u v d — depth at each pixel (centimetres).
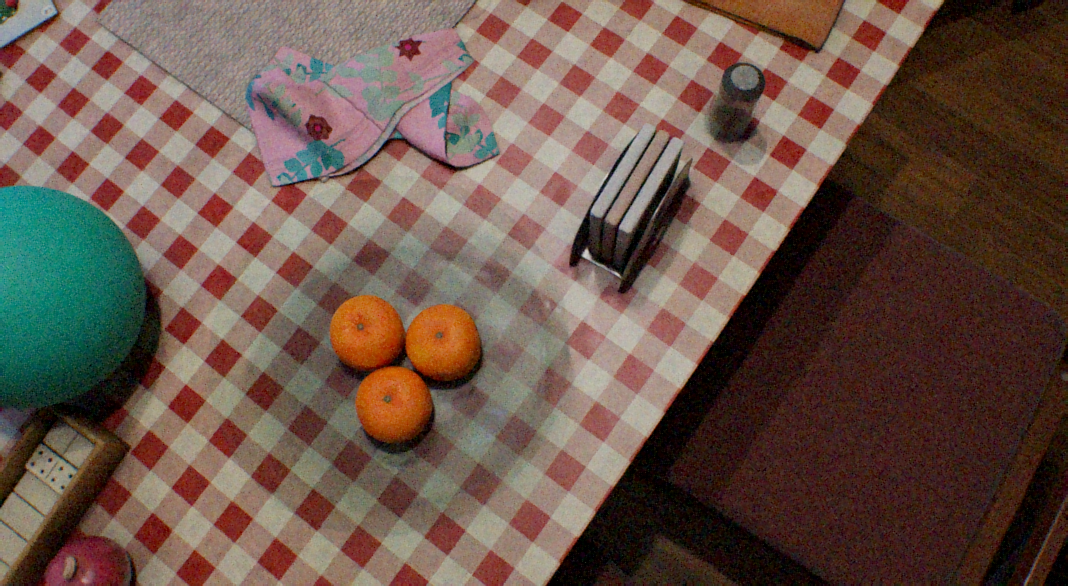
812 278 102.4
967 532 93.9
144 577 68.4
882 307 101.0
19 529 67.9
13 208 60.5
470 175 76.5
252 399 72.0
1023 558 85.2
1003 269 148.6
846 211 104.6
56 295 59.5
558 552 67.4
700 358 71.0
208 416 71.8
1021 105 157.0
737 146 76.0
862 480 95.7
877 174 154.7
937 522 94.1
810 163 75.2
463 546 67.9
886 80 77.0
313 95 76.4
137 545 69.1
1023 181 152.9
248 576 68.0
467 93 78.8
